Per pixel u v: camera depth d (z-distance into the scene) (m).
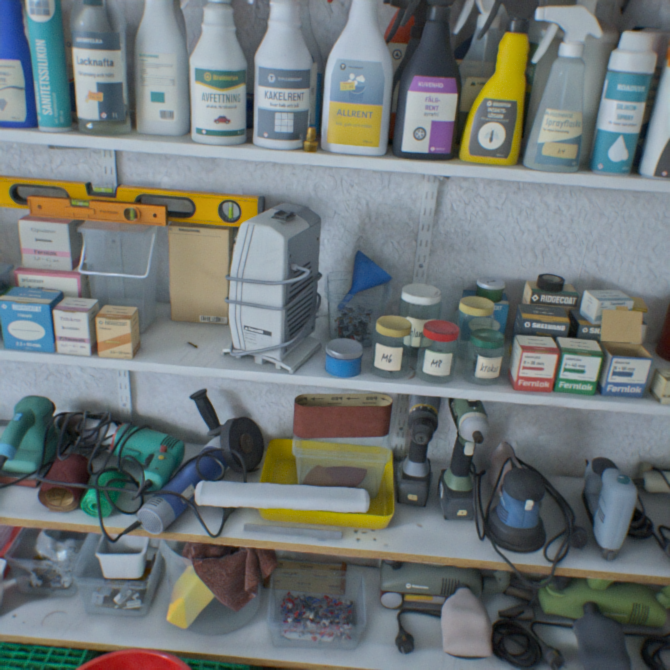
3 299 1.254
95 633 1.564
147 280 1.522
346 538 1.418
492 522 1.441
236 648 1.552
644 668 1.574
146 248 1.492
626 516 1.367
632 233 1.421
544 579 1.800
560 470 1.663
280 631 1.601
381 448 1.632
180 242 1.376
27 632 1.555
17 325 1.271
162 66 1.119
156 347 1.337
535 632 1.626
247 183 1.423
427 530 1.455
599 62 1.113
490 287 1.400
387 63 1.075
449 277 1.481
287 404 1.630
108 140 1.120
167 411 1.656
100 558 1.620
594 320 1.319
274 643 1.571
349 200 1.426
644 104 1.072
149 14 1.101
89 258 1.509
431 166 1.109
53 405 1.594
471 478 1.622
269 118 1.102
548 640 1.627
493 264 1.464
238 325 1.277
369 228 1.447
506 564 1.388
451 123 1.103
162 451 1.534
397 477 1.608
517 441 1.637
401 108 1.095
